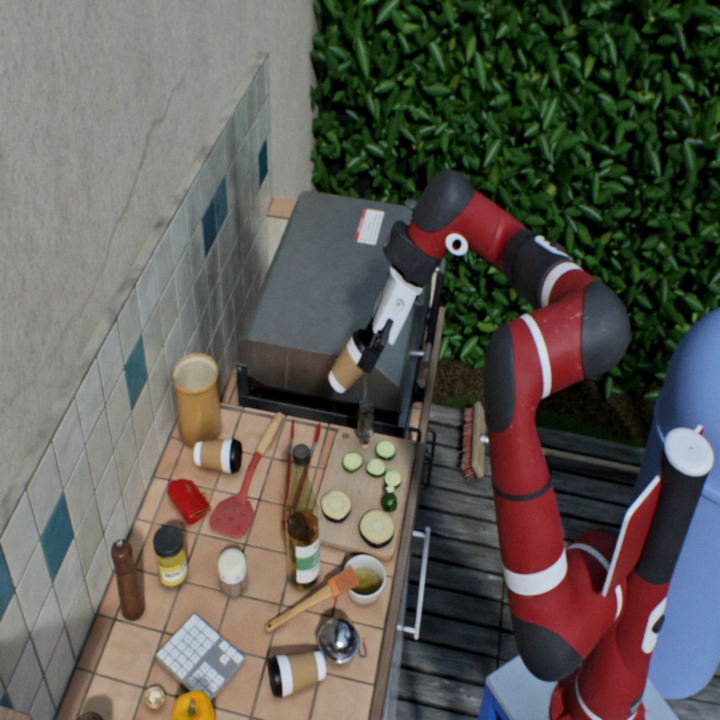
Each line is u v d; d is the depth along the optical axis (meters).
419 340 2.299
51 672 1.520
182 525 1.849
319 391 2.091
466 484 3.228
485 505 3.163
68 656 1.588
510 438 1.213
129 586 1.637
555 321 1.186
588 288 1.212
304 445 1.572
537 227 3.234
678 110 2.842
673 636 2.486
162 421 1.954
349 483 1.907
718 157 2.834
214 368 1.948
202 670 1.613
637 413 3.510
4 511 1.312
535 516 1.254
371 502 1.873
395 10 2.870
